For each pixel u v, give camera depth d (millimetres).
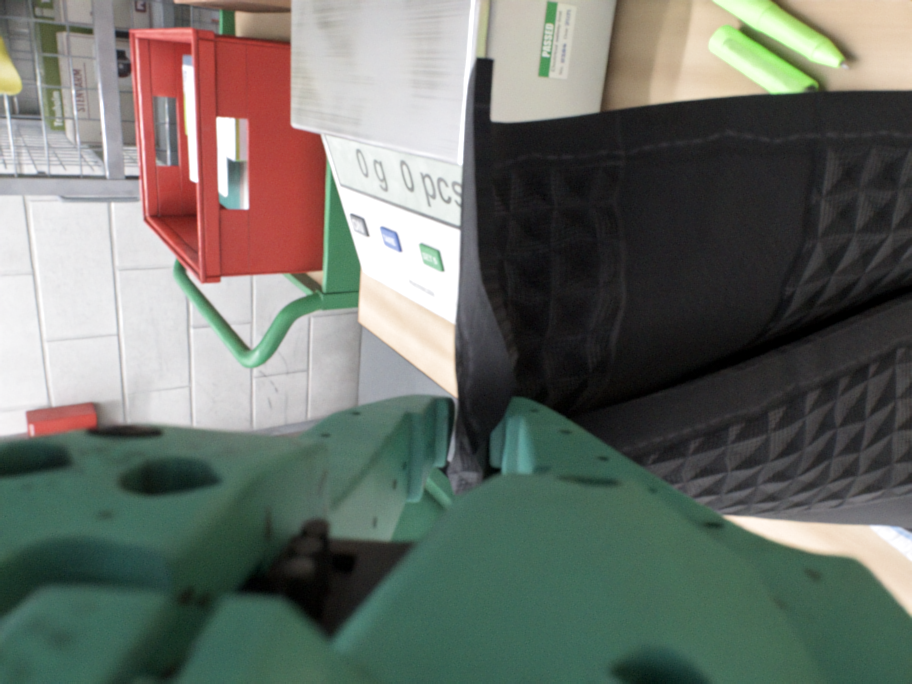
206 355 2580
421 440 103
